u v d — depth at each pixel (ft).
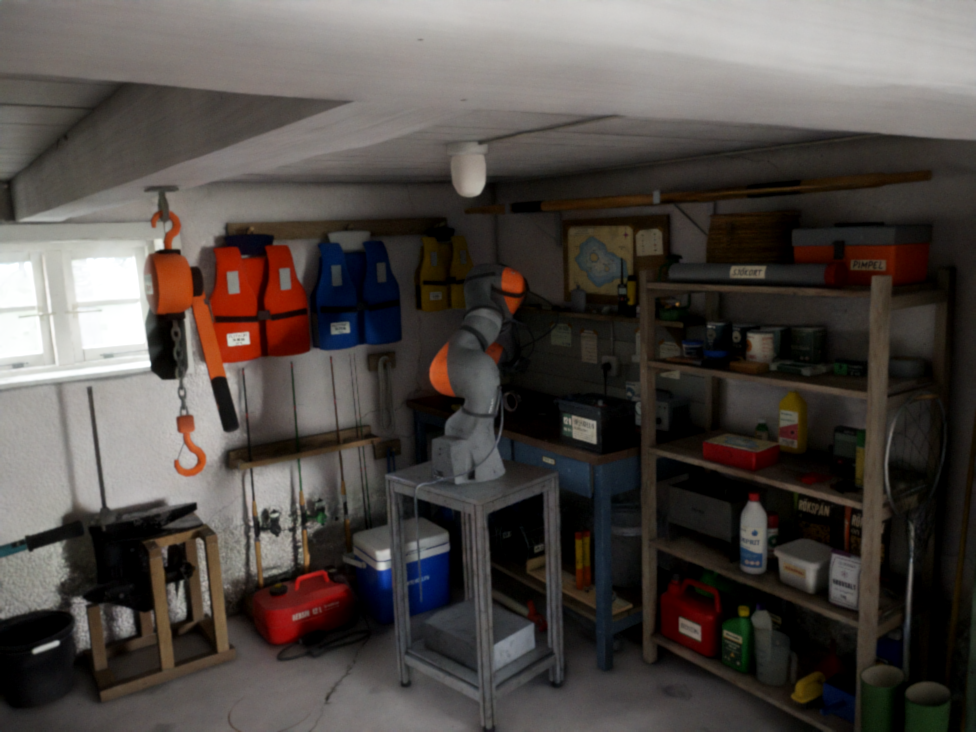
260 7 0.999
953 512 8.105
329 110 2.292
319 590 11.368
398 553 9.517
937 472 8.012
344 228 12.101
